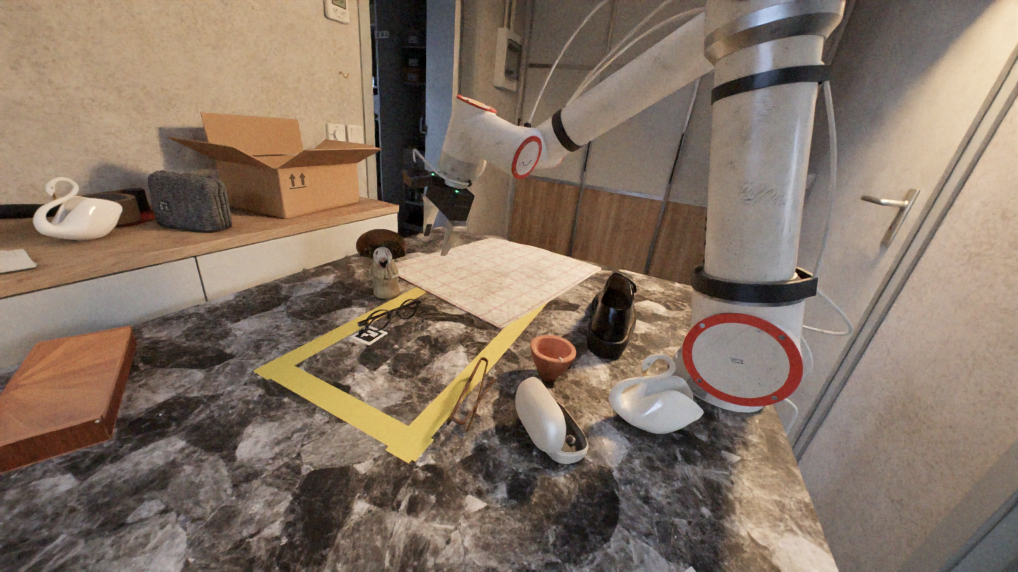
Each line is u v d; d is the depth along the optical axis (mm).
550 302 830
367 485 374
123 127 843
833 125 338
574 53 2419
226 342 572
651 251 2552
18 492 334
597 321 632
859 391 946
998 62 759
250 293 728
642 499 391
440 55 2335
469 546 329
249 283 818
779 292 366
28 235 660
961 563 587
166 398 455
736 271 389
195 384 482
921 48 1051
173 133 927
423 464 404
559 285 921
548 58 2503
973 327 679
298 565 302
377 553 317
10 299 514
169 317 621
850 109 1413
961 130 809
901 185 966
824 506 957
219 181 752
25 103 711
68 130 769
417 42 3093
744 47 338
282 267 882
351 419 453
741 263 384
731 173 372
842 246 1183
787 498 410
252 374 511
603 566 325
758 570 335
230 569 295
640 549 342
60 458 368
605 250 2708
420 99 3630
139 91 852
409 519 346
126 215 754
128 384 470
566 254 2896
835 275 1176
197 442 401
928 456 698
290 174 906
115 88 815
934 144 883
